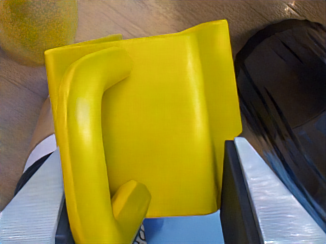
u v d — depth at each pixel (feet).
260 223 0.280
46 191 0.309
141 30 1.085
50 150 0.827
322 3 1.094
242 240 0.293
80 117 0.279
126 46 0.381
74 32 0.977
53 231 0.277
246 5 1.082
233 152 0.355
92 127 0.280
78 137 0.276
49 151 0.825
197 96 0.372
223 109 0.527
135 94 0.380
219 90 0.511
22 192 0.308
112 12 1.065
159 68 0.376
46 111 0.985
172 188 0.375
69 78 0.296
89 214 0.275
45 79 1.109
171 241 1.062
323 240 0.268
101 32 1.080
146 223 1.126
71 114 0.279
